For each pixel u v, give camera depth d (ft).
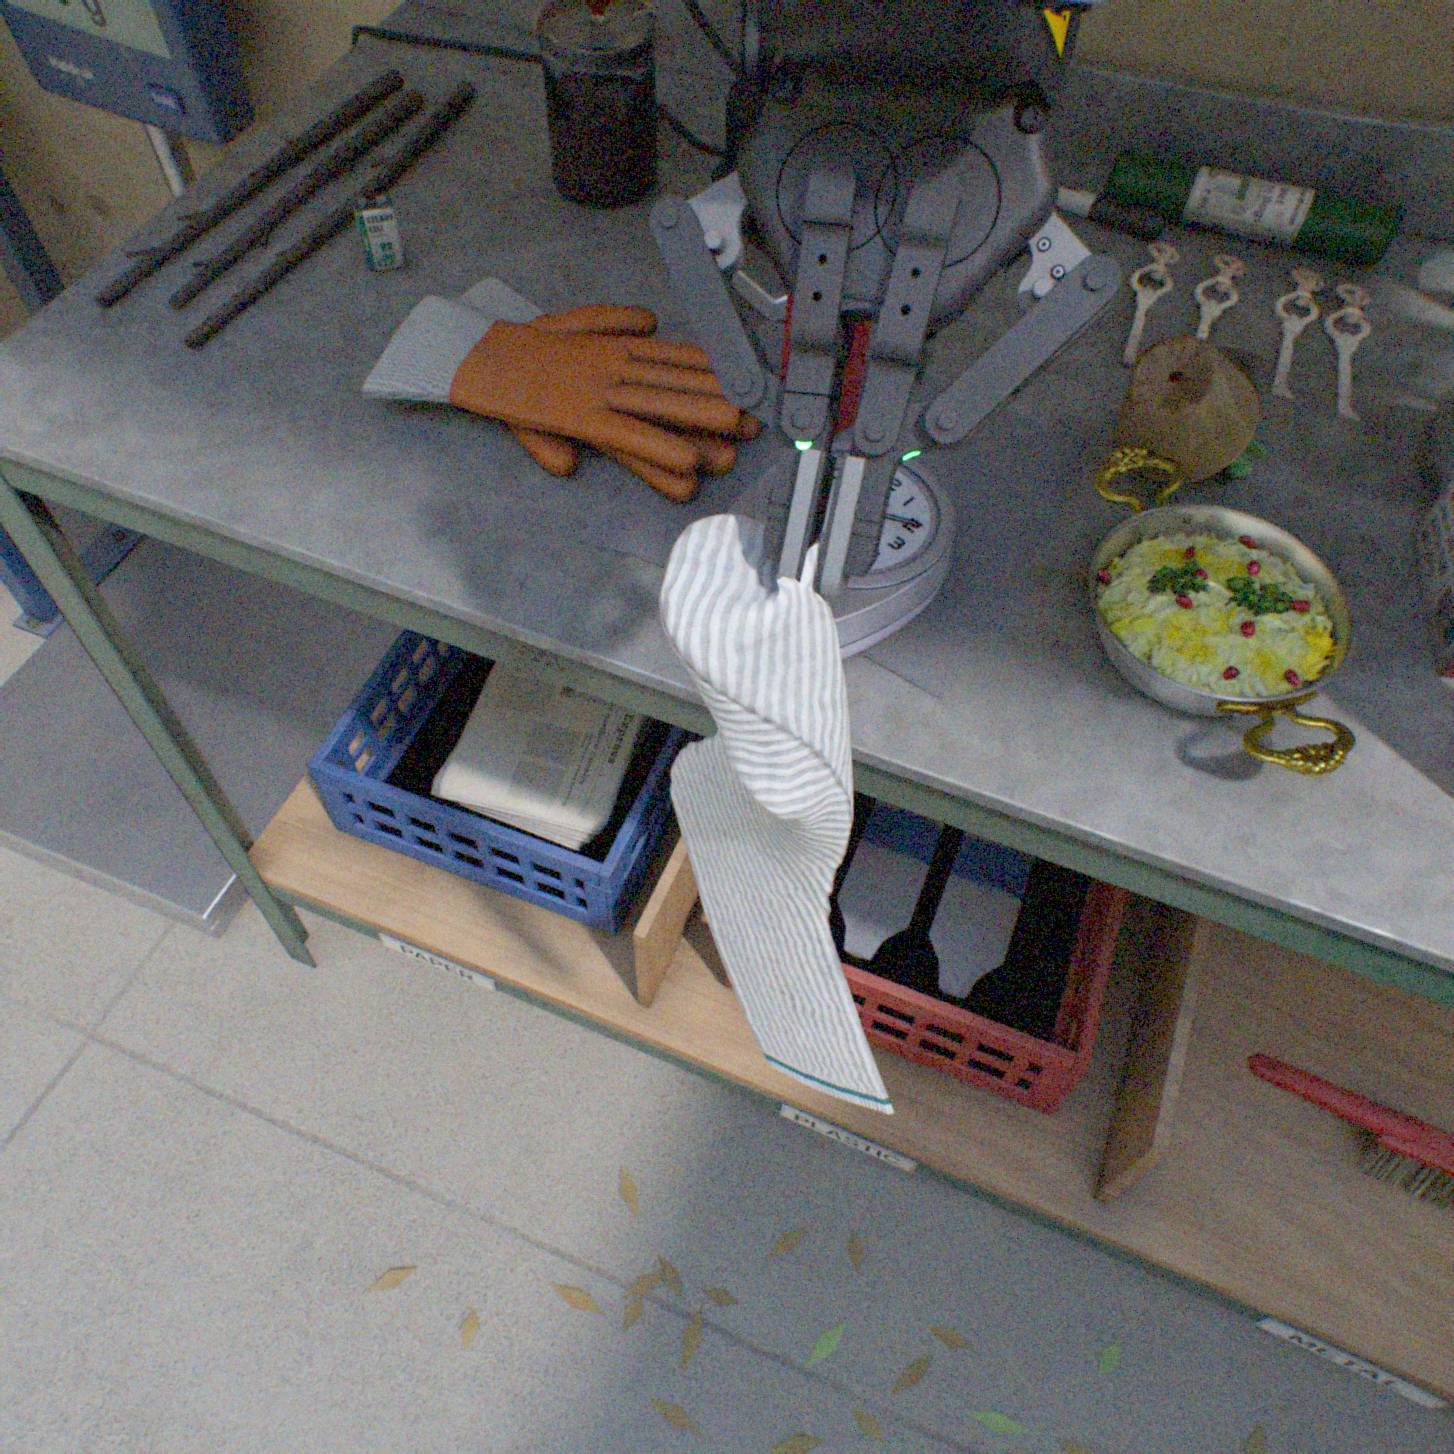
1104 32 2.971
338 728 3.935
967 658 2.192
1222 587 2.104
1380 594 2.292
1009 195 0.983
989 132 0.980
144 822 4.838
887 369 1.025
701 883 1.746
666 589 1.112
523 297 2.772
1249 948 4.039
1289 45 2.852
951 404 1.017
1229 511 2.224
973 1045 3.507
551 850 3.687
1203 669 2.034
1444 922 1.906
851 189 0.986
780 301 2.680
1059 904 4.075
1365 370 2.661
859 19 0.905
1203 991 3.950
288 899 4.211
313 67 3.989
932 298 0.992
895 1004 3.482
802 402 1.047
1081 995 3.788
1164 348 2.217
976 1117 3.704
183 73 3.746
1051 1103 3.607
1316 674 2.053
